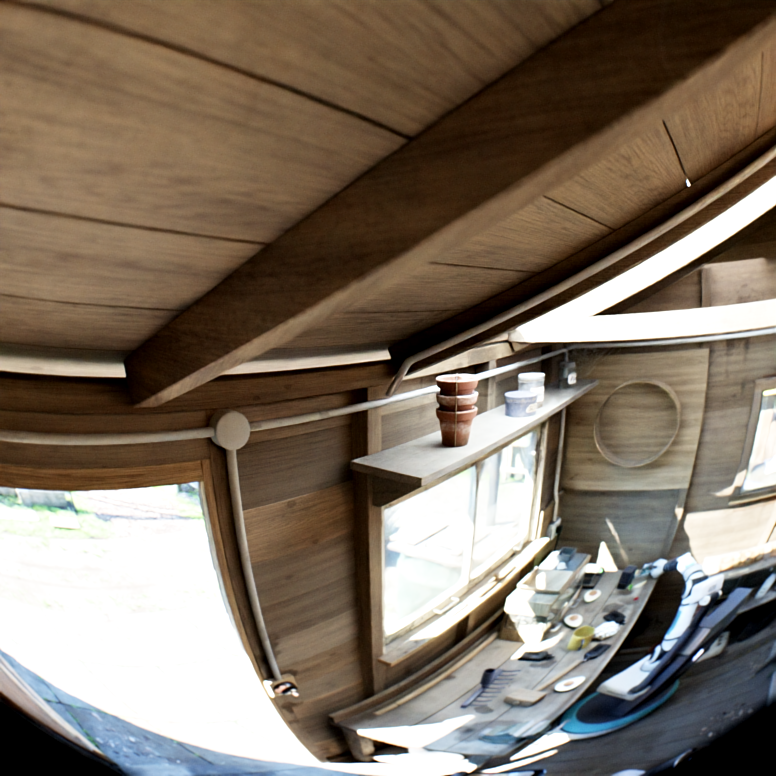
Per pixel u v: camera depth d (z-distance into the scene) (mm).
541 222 615
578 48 275
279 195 358
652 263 1265
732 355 1560
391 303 729
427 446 1018
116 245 339
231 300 447
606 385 1850
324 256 380
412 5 232
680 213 702
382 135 331
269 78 248
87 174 256
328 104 286
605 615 1138
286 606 748
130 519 3316
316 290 381
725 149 626
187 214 338
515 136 296
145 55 201
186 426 654
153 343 543
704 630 535
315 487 887
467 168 314
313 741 519
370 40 247
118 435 547
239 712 866
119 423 566
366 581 901
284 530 803
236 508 671
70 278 356
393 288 661
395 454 960
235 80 240
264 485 794
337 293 369
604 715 464
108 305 432
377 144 339
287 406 870
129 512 3459
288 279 401
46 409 477
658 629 1249
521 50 290
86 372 616
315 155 327
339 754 505
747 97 471
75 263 339
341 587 880
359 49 251
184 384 511
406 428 1134
